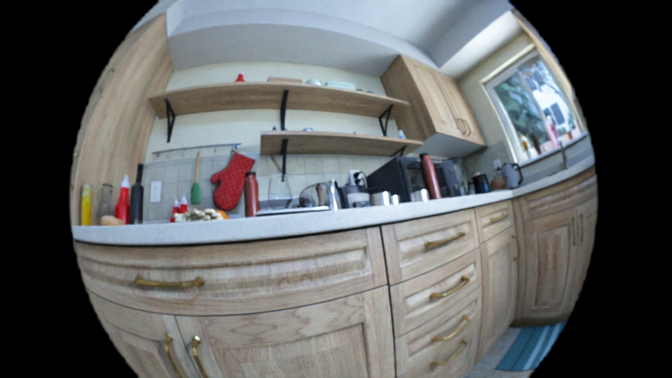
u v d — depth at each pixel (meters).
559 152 0.673
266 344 0.308
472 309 0.518
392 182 0.874
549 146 0.800
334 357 0.343
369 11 1.017
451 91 1.349
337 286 0.387
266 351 0.307
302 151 1.043
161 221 0.721
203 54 0.888
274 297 0.340
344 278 0.398
